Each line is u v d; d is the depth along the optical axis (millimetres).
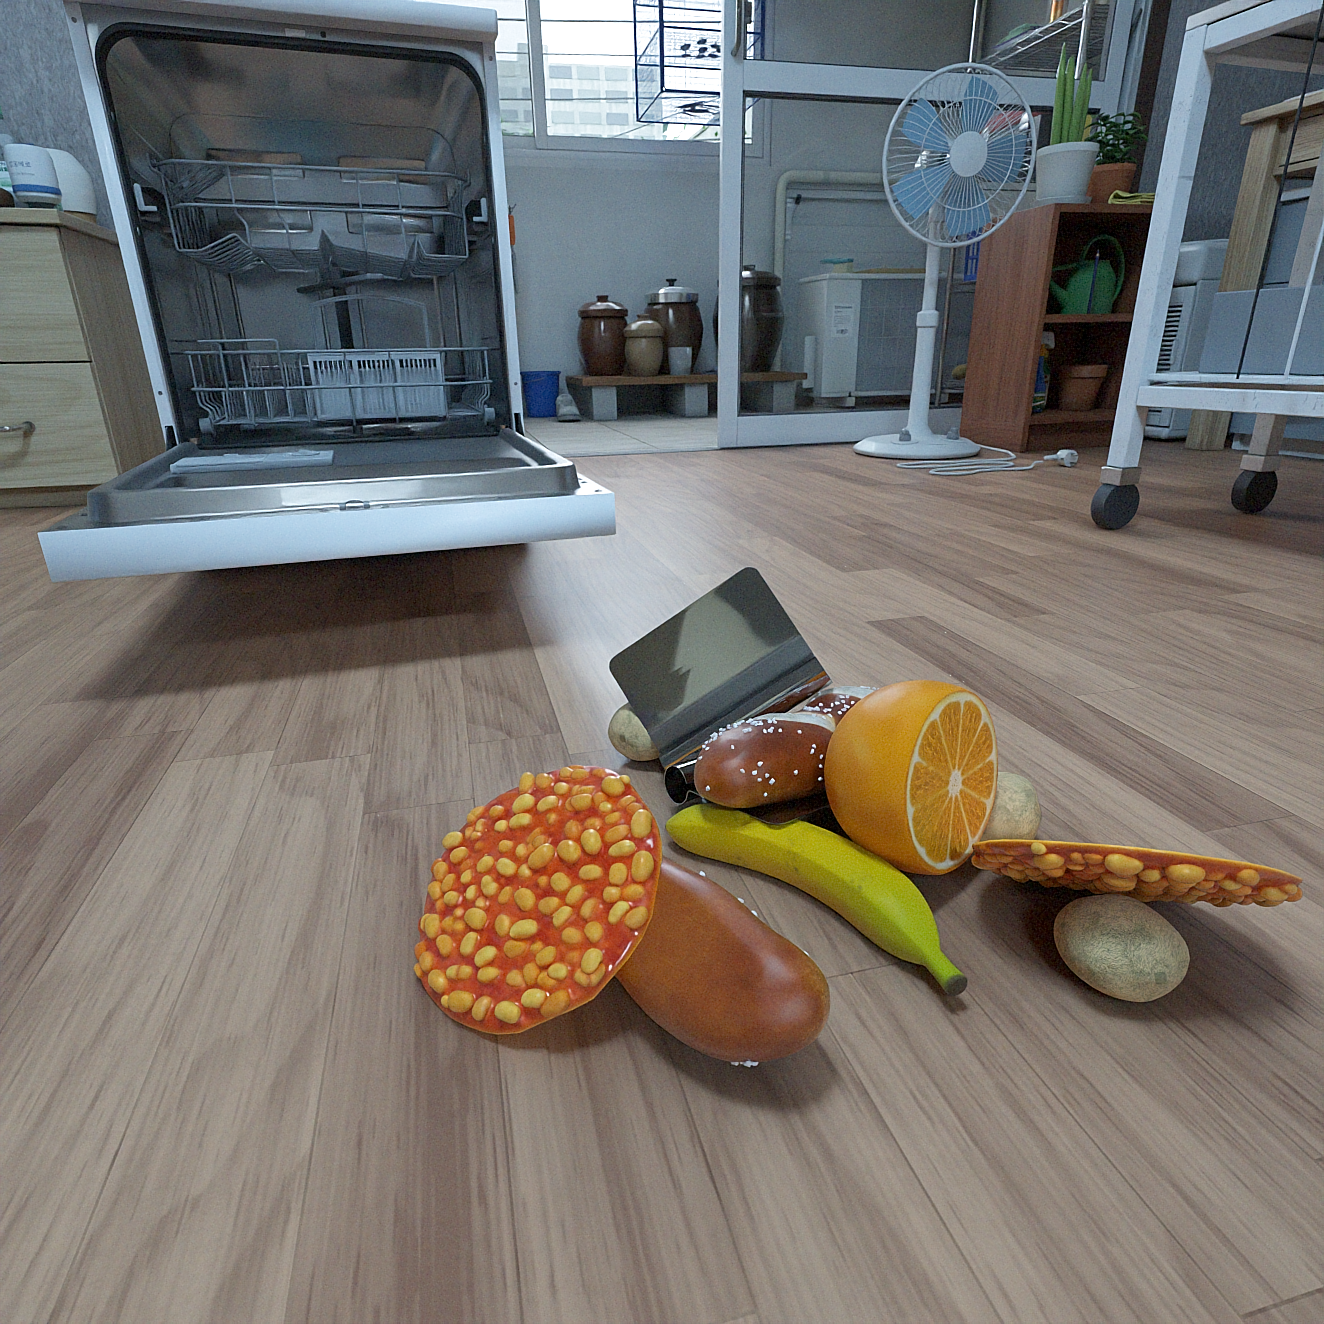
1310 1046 335
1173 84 2214
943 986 352
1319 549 1102
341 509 690
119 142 941
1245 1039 338
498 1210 276
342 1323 245
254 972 384
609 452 2240
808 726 463
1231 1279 253
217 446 1058
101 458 1552
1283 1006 355
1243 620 834
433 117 1267
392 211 1050
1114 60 2184
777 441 2309
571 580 1022
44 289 1444
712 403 3819
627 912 343
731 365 2203
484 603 935
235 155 1264
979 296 2188
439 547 715
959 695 412
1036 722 620
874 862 405
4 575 1090
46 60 1634
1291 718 620
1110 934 346
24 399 1491
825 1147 296
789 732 456
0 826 508
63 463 1539
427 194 1361
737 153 2030
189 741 614
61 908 431
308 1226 272
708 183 3495
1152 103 2210
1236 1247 262
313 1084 325
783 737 452
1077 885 400
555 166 3331
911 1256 260
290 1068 332
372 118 1271
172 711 666
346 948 398
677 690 544
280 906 429
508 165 3289
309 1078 327
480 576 1047
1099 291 2082
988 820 443
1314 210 1184
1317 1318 243
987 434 2215
